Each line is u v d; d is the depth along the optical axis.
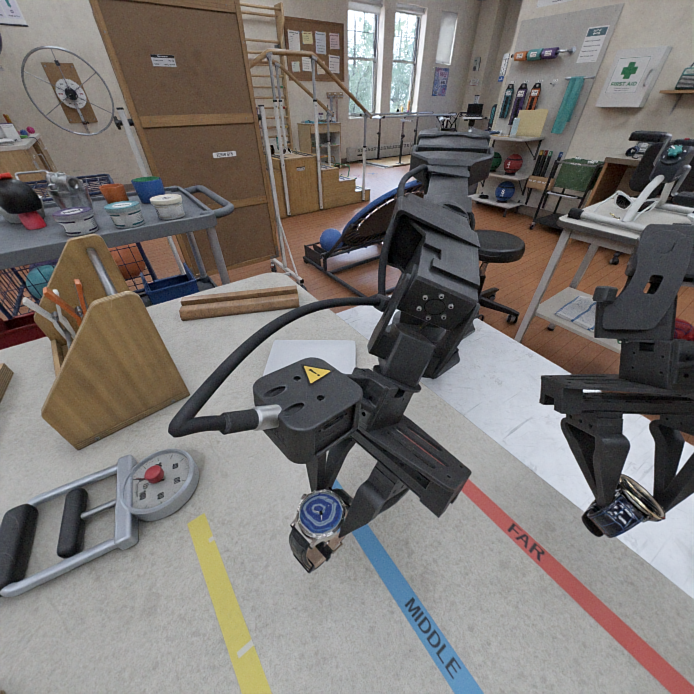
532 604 0.272
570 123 3.002
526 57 3.035
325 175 3.669
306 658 0.247
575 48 2.765
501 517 0.330
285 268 2.257
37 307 0.458
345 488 0.356
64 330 0.499
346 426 0.161
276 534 0.319
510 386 0.640
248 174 1.793
